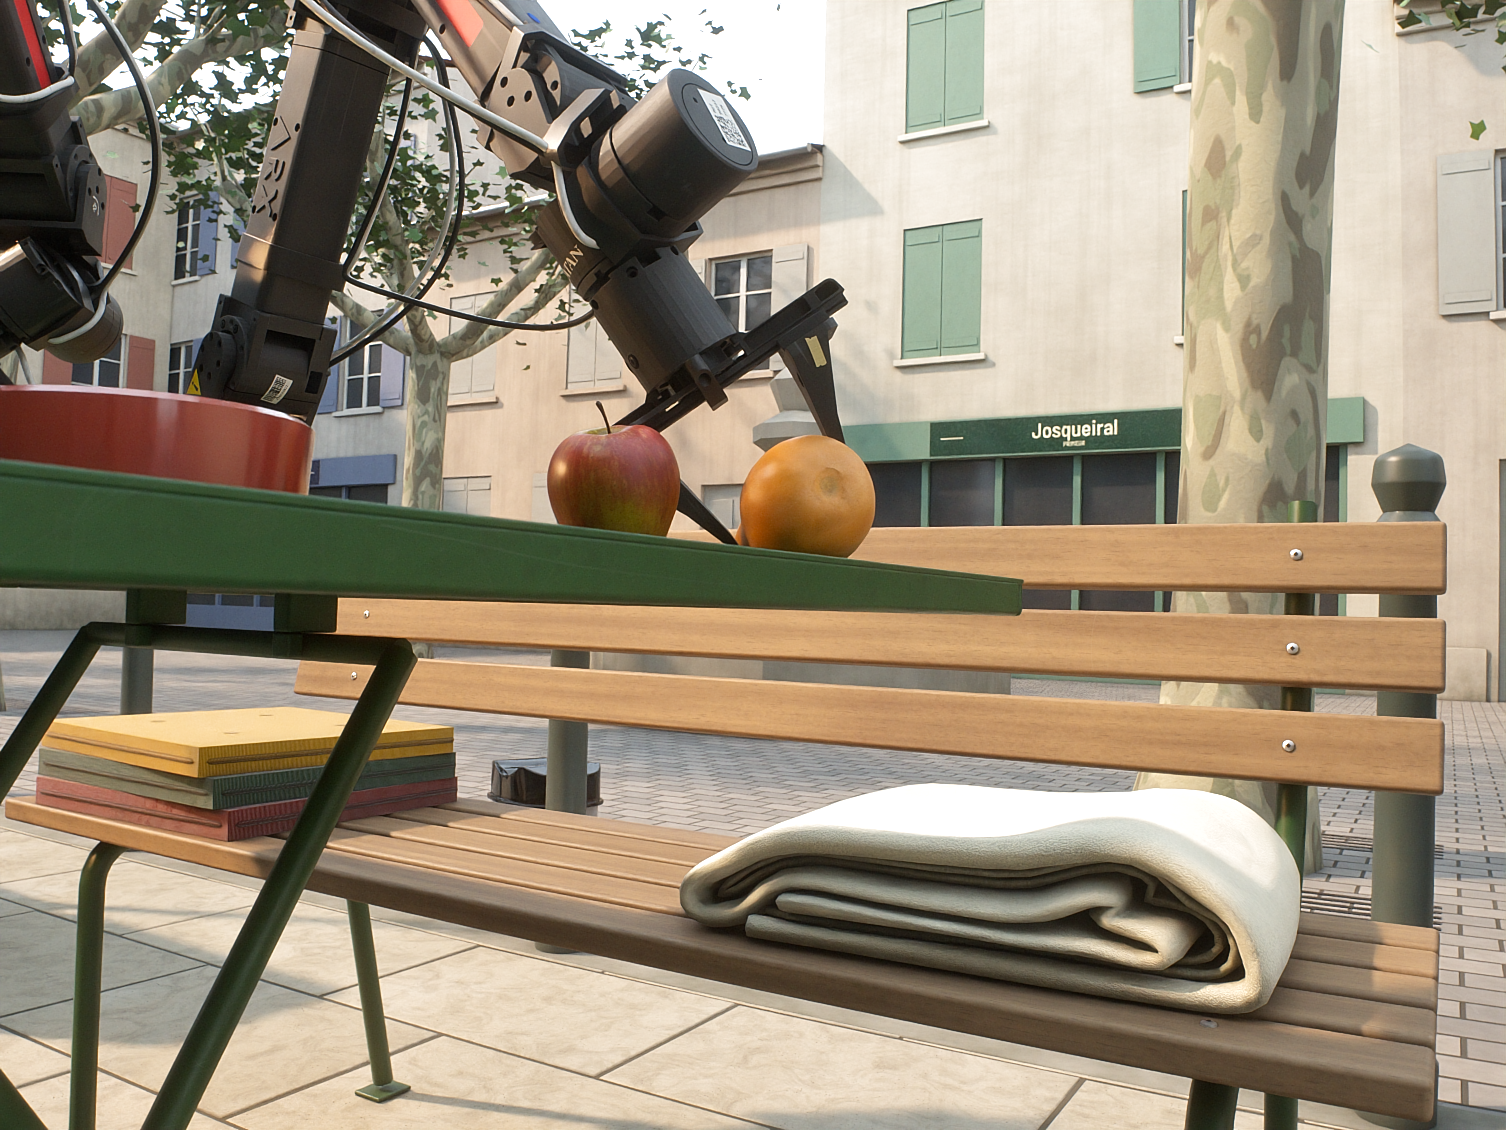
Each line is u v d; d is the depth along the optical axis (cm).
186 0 815.0
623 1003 206.1
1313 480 329.7
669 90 55.6
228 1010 59.1
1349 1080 62.5
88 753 125.6
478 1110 159.9
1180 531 110.6
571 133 58.4
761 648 129.8
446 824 127.6
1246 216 330.3
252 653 76.5
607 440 51.7
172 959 220.6
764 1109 163.4
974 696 116.5
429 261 81.9
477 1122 156.1
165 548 21.4
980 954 77.0
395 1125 154.1
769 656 129.2
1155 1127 159.5
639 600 34.1
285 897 62.1
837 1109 164.0
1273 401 327.2
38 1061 168.7
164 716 140.0
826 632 126.4
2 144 75.9
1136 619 110.6
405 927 250.4
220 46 785.1
